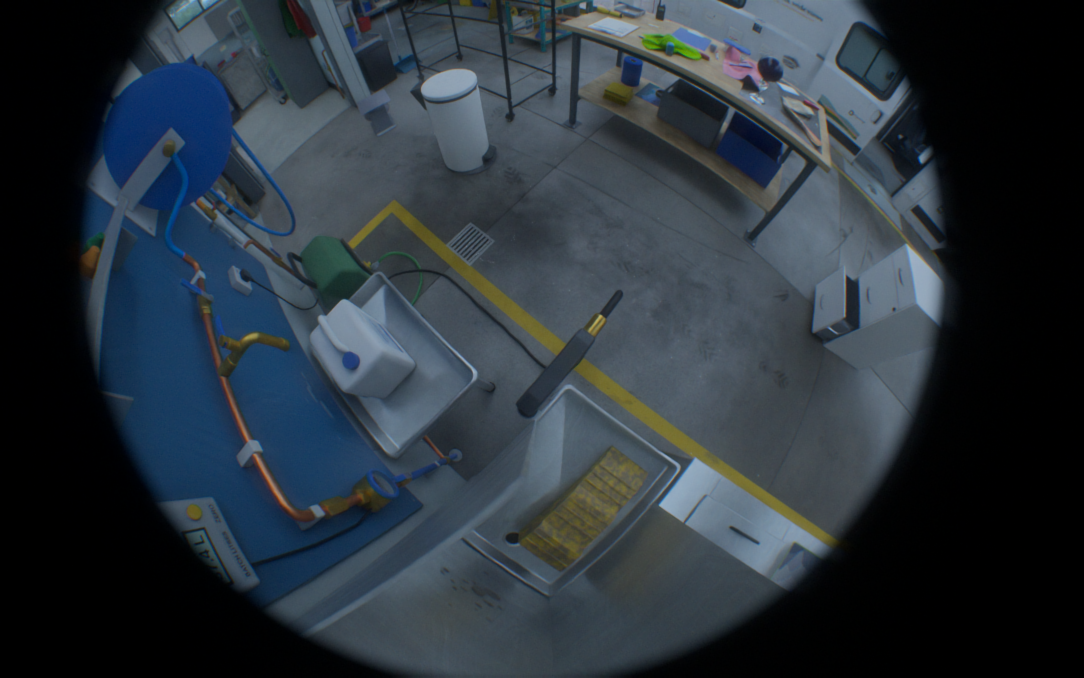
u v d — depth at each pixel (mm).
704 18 2273
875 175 1740
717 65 1140
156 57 709
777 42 1812
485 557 589
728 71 1097
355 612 187
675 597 241
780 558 396
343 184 1993
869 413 839
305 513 277
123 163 261
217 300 563
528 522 676
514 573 542
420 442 1161
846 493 656
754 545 454
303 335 1041
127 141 251
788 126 909
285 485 336
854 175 1753
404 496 638
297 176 2131
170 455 165
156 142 321
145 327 251
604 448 773
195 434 235
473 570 482
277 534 225
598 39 1345
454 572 435
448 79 1443
